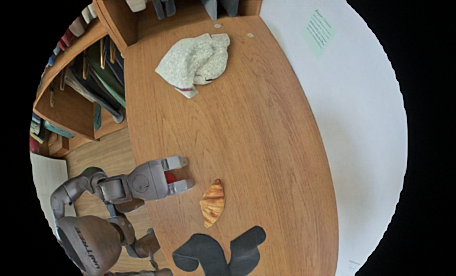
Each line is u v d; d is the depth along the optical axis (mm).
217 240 472
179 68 510
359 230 337
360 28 178
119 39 526
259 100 545
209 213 456
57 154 1248
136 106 543
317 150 518
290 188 498
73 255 223
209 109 539
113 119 1373
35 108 449
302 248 461
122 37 528
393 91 163
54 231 683
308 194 494
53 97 730
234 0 574
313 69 456
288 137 525
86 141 1339
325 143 514
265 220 482
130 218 1321
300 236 470
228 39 581
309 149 518
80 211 1307
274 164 511
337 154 457
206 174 507
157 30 759
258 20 613
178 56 521
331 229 469
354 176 381
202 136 525
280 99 546
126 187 339
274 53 579
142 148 519
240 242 449
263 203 492
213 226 480
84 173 412
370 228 276
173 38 592
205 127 530
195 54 515
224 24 605
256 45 585
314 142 522
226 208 490
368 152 309
